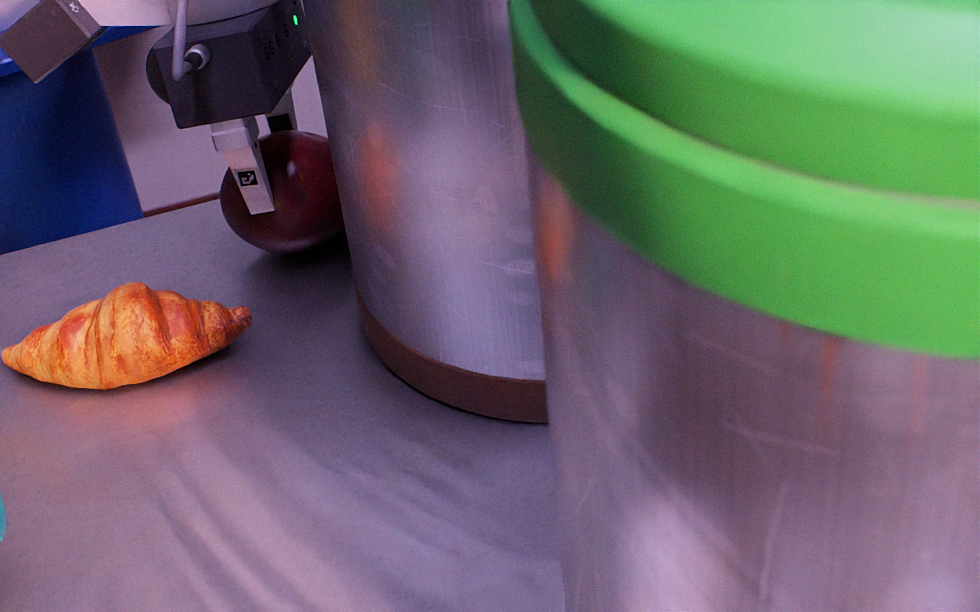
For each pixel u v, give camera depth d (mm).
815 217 269
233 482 715
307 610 648
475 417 738
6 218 1146
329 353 786
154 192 2264
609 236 319
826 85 256
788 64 260
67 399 773
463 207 651
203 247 872
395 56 614
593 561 412
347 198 718
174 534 690
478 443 723
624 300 326
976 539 309
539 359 701
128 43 2102
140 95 2158
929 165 256
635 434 350
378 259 715
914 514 308
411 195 663
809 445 308
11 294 850
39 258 876
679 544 359
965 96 248
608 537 392
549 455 713
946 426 290
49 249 882
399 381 764
